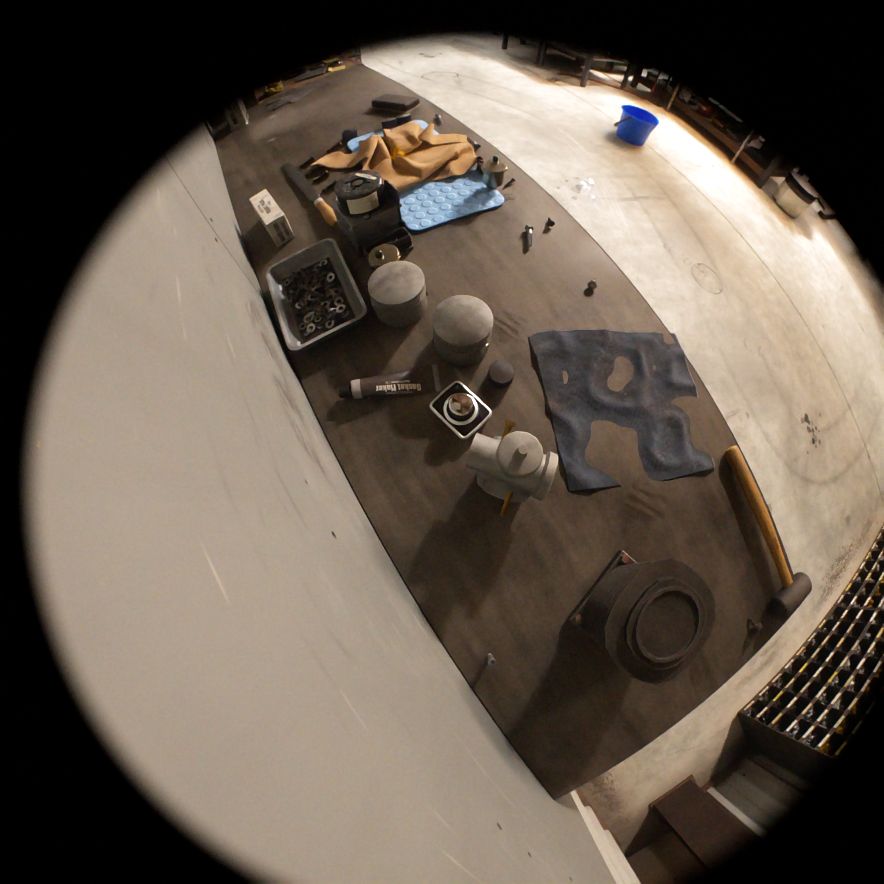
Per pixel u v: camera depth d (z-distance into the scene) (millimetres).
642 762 1388
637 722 551
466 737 353
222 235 444
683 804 1216
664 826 1328
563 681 558
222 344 285
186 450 162
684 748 1399
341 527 403
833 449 1628
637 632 422
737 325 1685
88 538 74
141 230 161
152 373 150
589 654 565
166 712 72
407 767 194
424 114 717
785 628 1487
